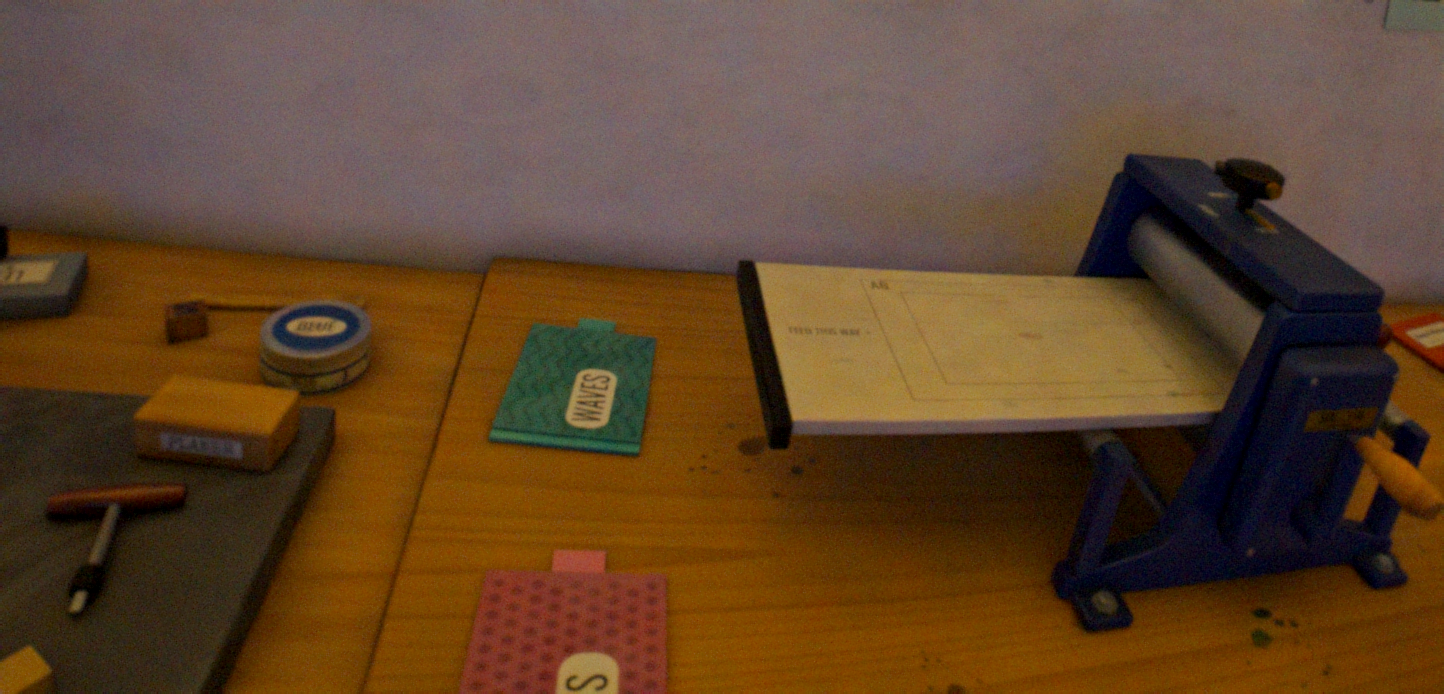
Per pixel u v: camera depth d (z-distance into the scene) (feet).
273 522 1.599
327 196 2.628
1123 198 2.547
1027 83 3.172
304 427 1.856
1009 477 2.272
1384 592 2.048
